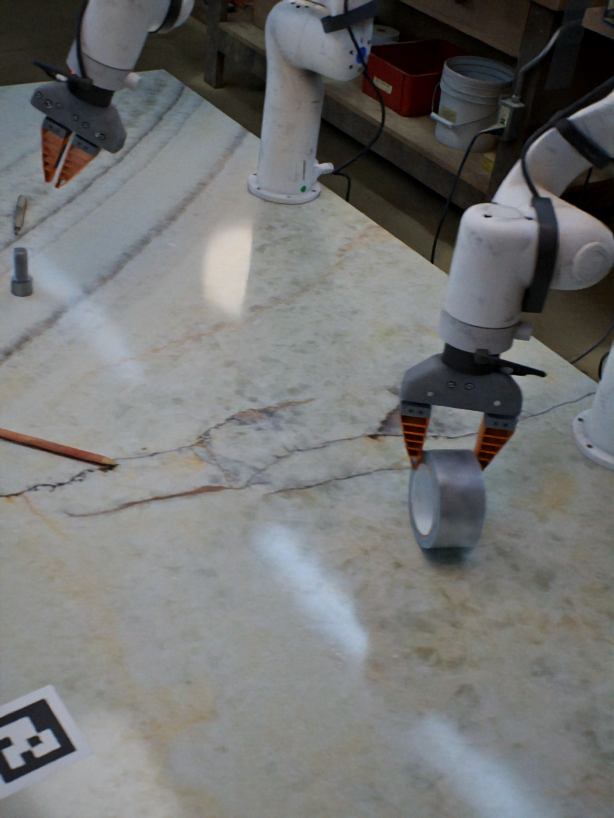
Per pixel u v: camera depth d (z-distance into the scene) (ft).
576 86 11.745
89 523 3.692
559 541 3.907
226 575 3.570
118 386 4.353
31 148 6.088
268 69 5.605
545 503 4.073
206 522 3.766
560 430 4.472
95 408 4.217
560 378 4.796
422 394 3.563
